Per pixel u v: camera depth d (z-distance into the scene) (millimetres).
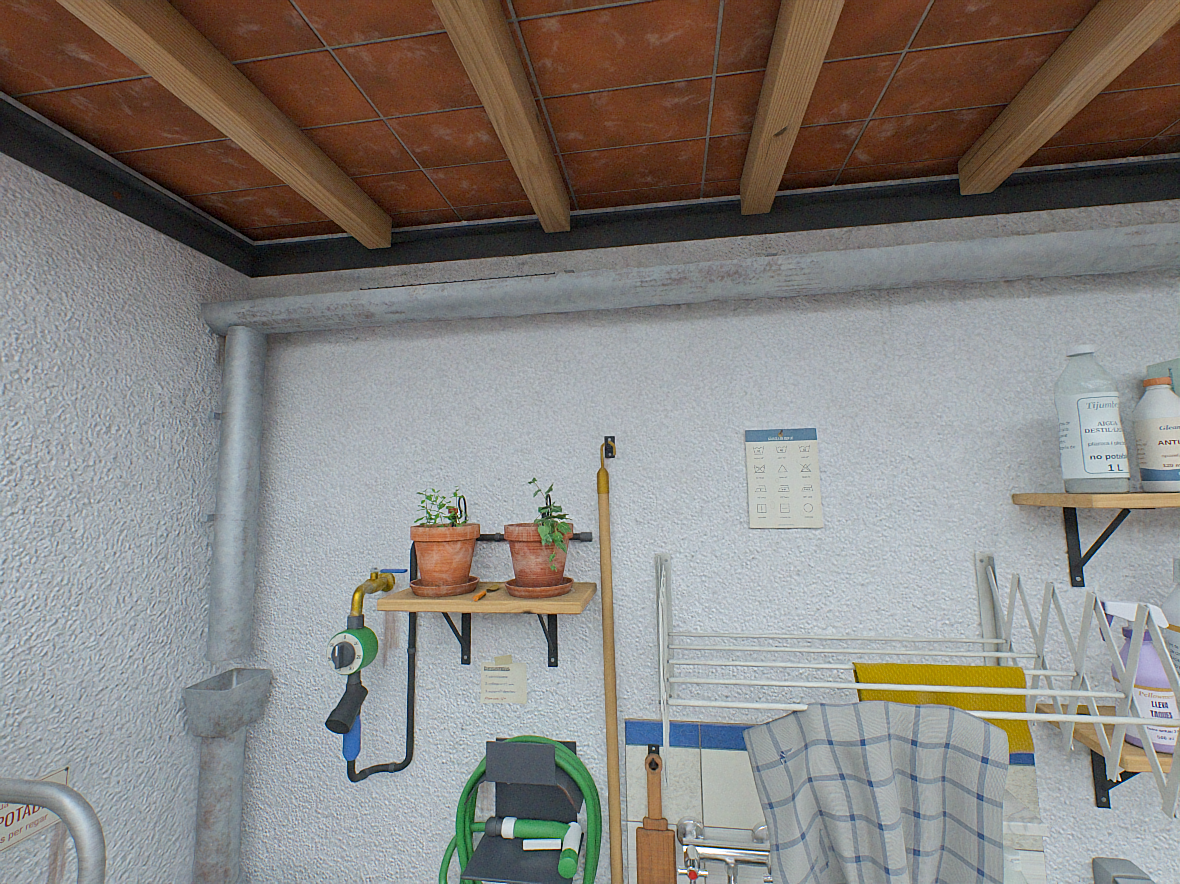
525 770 973
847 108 891
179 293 1117
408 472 1196
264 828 1156
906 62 796
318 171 960
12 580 820
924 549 1022
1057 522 994
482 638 1130
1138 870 893
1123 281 1021
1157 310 1007
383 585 1138
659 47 761
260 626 1210
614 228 1176
